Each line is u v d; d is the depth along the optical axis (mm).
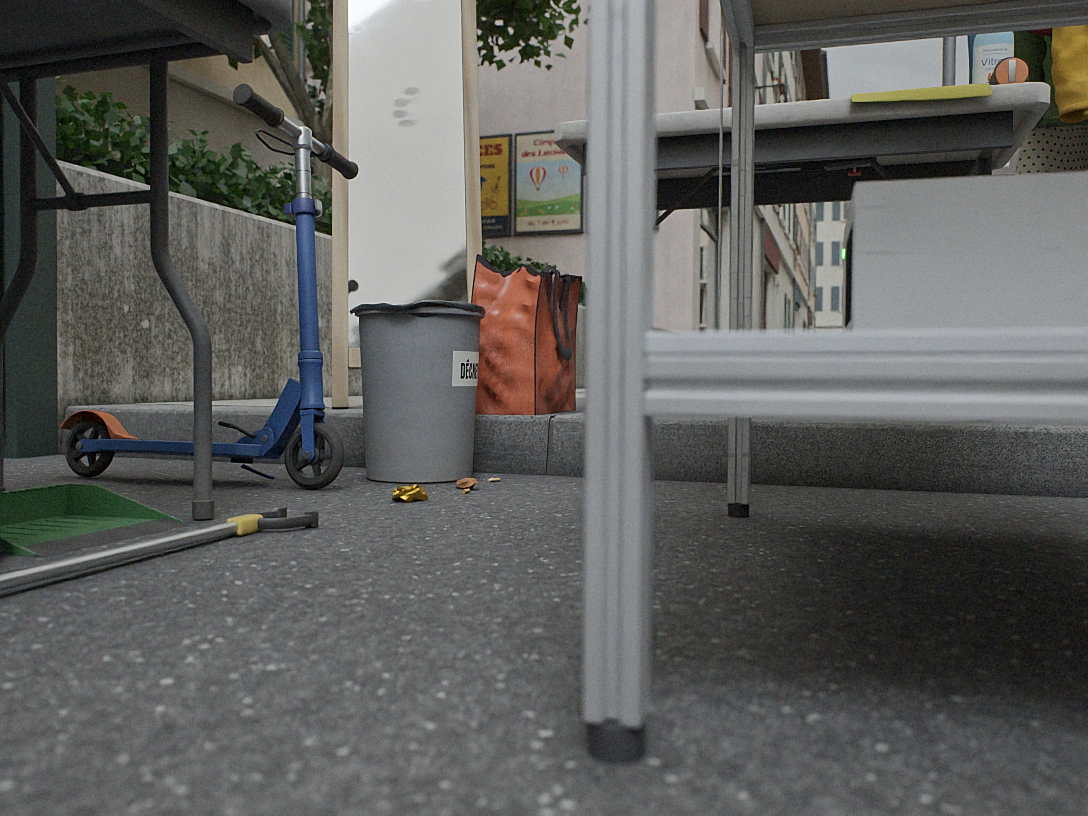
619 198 480
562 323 2140
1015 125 1822
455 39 2461
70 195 1336
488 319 1979
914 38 1281
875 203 767
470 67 2445
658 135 1859
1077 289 726
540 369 1974
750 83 1322
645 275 473
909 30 1261
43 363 2277
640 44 468
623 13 477
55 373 2312
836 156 1782
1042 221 731
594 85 475
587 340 480
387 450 1746
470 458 1818
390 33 2427
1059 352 417
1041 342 419
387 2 2440
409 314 1716
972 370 428
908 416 436
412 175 2372
